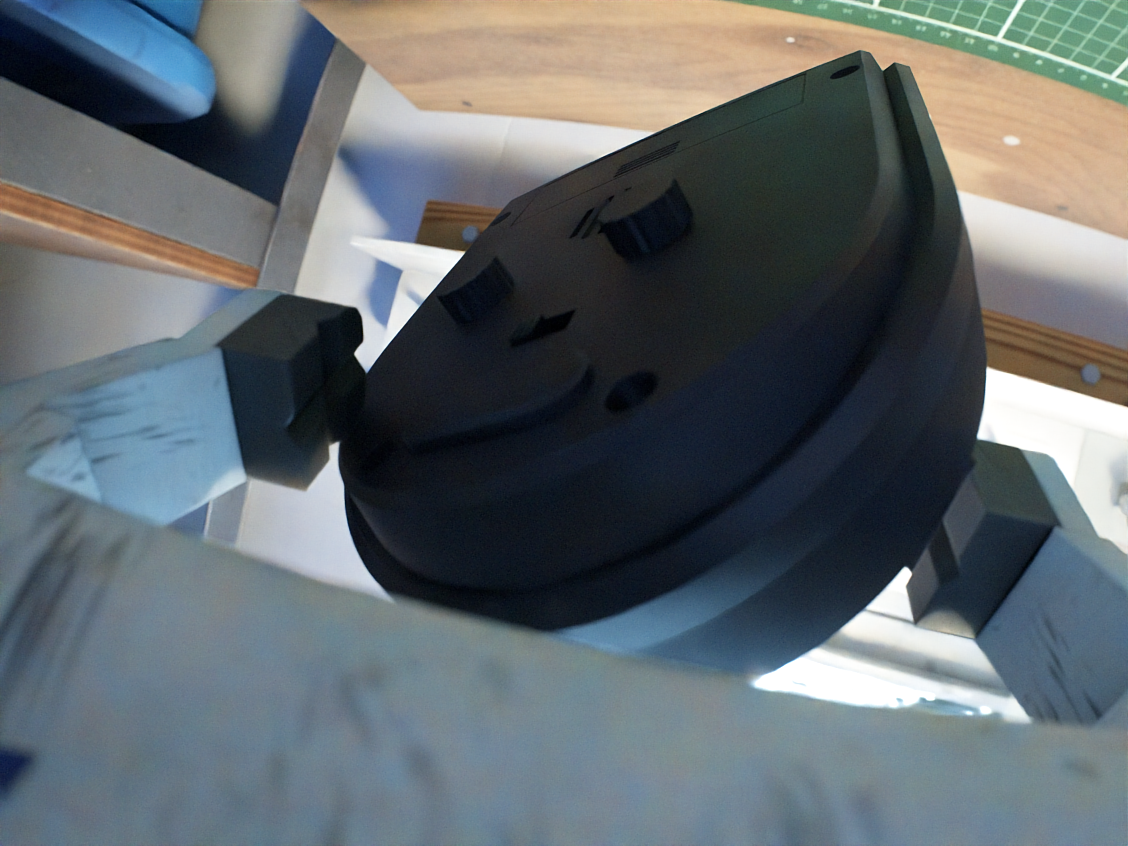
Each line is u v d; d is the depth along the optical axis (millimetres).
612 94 368
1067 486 64
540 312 80
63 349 578
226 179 518
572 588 58
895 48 242
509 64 358
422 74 394
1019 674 61
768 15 250
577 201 111
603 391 58
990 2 187
